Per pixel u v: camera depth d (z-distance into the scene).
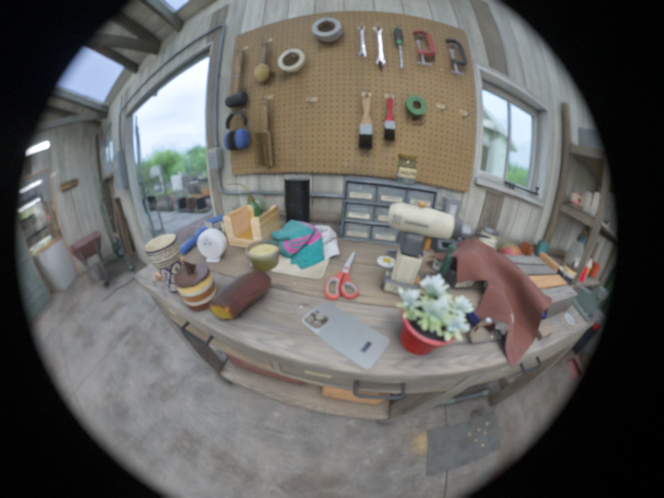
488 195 0.536
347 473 0.289
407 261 0.324
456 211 0.580
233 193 0.842
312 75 0.511
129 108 0.750
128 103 0.726
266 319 0.300
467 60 0.284
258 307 0.326
